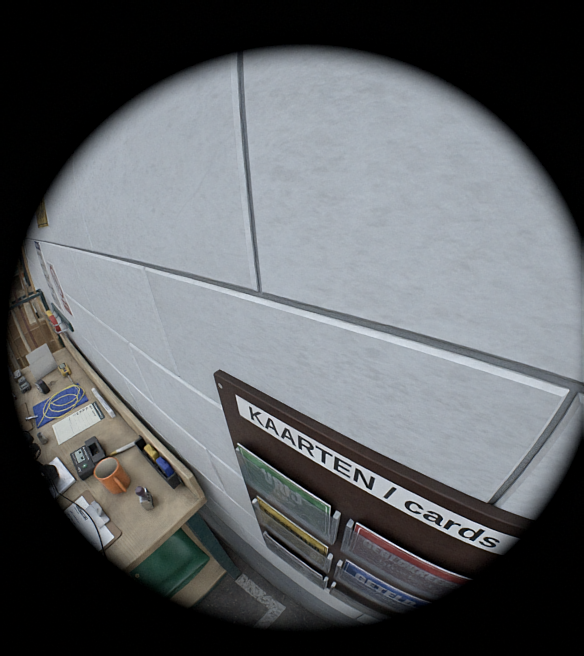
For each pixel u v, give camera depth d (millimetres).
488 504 168
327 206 147
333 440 228
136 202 270
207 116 164
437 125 98
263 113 141
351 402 209
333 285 169
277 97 132
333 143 128
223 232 208
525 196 92
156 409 663
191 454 656
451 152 101
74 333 1153
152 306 365
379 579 320
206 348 319
